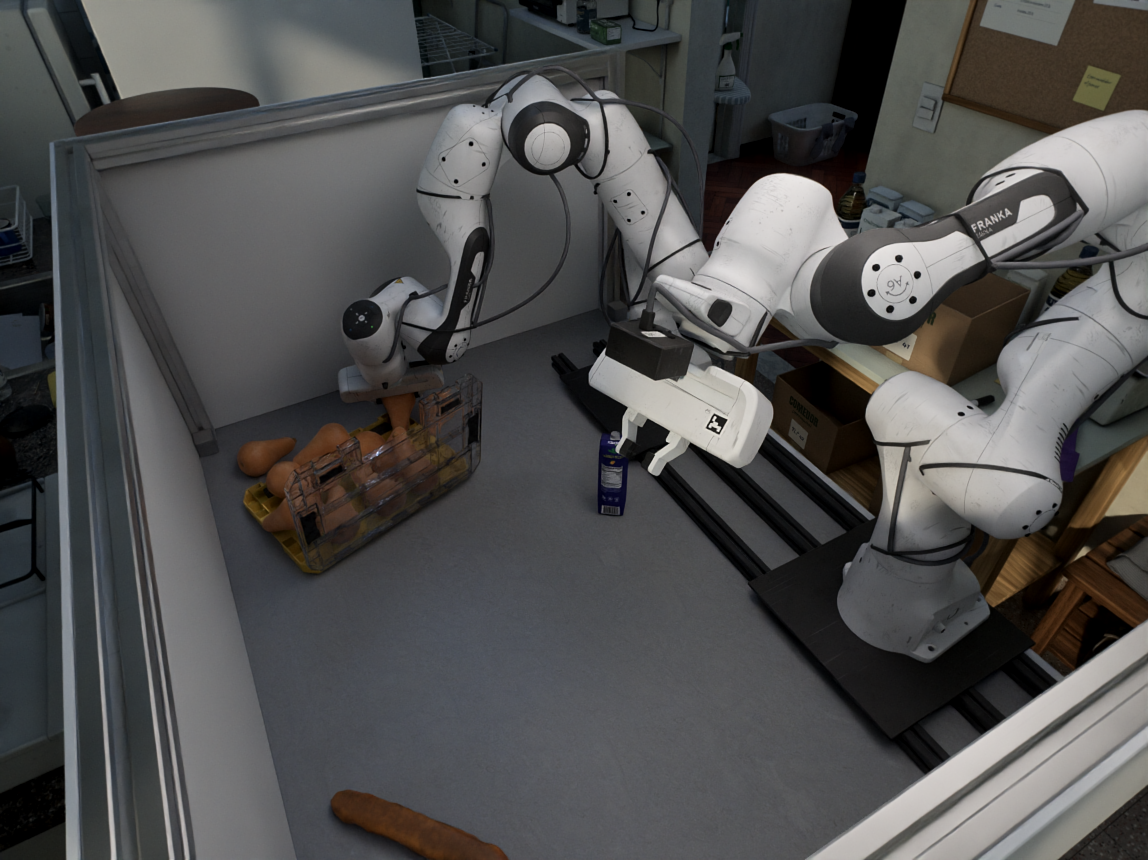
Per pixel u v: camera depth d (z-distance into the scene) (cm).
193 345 141.7
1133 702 40.8
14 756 94.9
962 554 95.4
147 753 39.8
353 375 139.6
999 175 70.6
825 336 70.0
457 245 117.0
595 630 114.9
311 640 114.6
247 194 131.0
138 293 128.7
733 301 68.1
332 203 139.2
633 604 118.4
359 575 124.1
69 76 224.3
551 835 92.4
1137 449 178.7
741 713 104.0
